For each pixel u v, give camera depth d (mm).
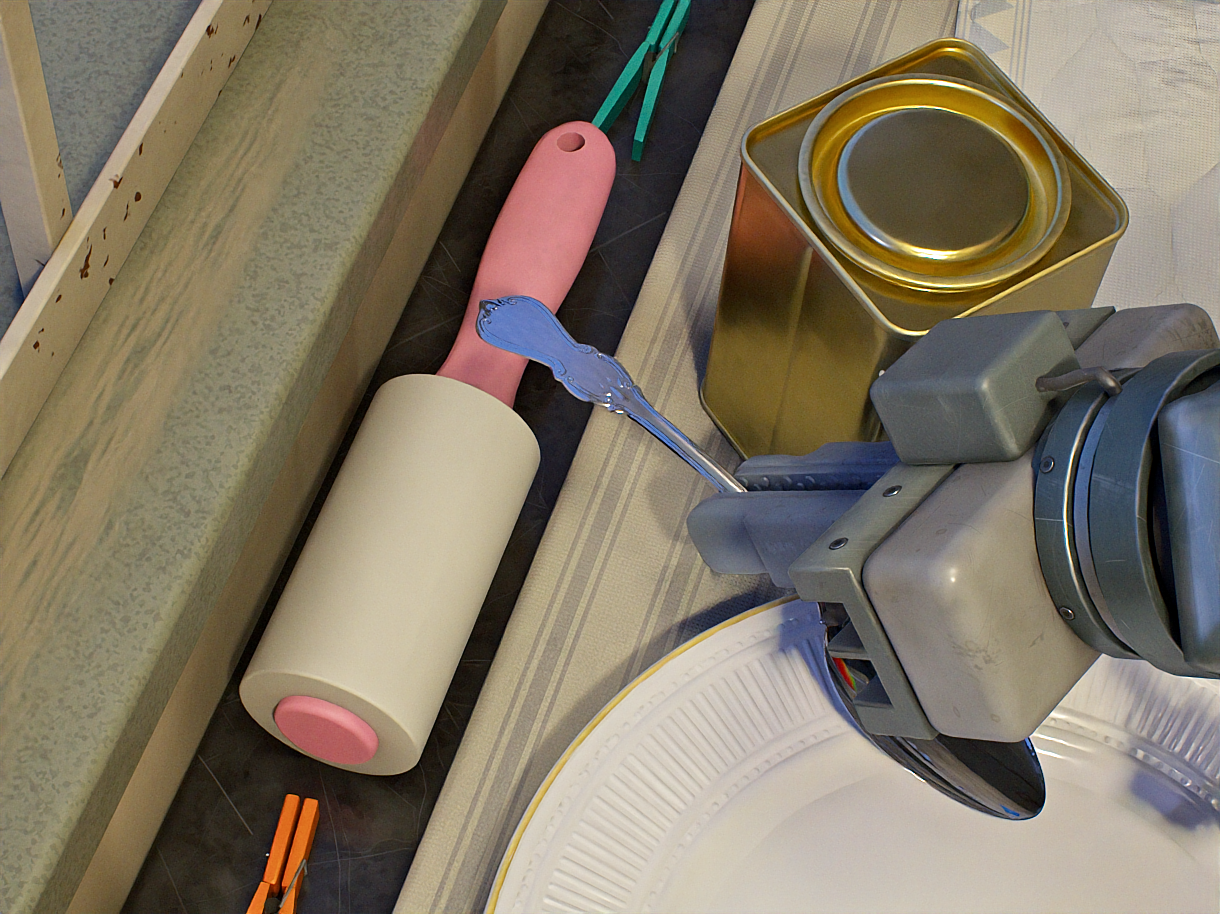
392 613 577
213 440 541
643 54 742
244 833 595
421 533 590
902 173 568
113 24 612
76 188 580
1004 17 757
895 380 493
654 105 733
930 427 489
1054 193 569
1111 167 724
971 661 461
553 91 744
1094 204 569
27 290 550
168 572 521
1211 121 738
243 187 584
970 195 565
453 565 593
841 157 570
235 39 598
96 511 528
